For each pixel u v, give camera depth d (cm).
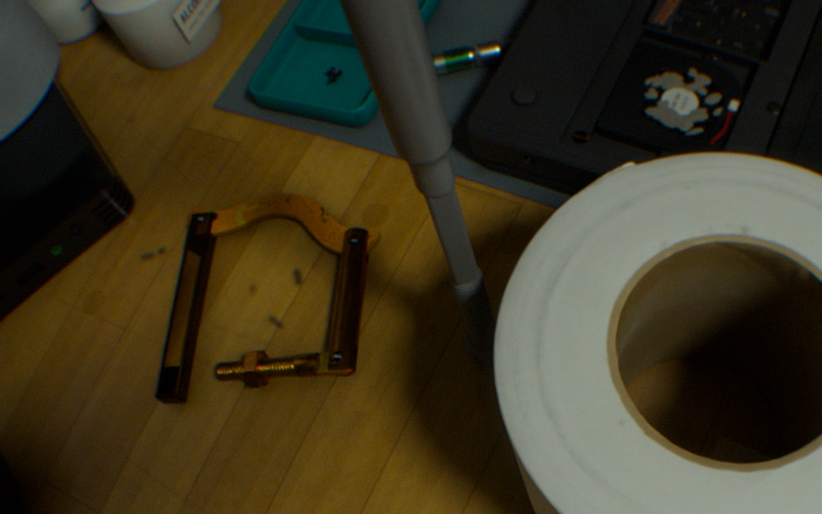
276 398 37.1
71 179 38.3
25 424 38.8
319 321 37.7
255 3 43.0
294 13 40.1
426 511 35.1
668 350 33.5
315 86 40.4
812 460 22.9
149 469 37.3
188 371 37.2
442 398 36.1
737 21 36.5
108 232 40.4
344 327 35.7
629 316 26.8
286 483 36.2
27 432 38.7
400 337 37.0
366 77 40.1
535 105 35.4
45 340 39.7
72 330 39.6
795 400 30.6
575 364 24.5
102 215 39.2
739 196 25.0
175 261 39.6
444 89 39.5
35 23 38.2
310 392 37.0
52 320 39.9
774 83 34.5
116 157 41.8
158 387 36.8
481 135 35.4
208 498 36.5
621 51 35.8
